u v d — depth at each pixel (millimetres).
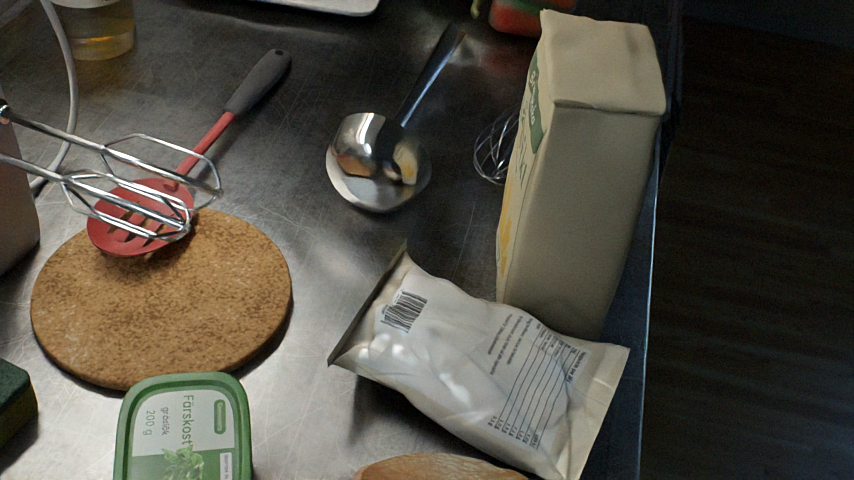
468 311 603
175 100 821
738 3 2977
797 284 2093
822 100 2714
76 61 851
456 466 509
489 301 675
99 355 588
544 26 588
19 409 543
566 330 646
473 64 920
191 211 548
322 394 596
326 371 610
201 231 684
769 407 1813
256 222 712
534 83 601
